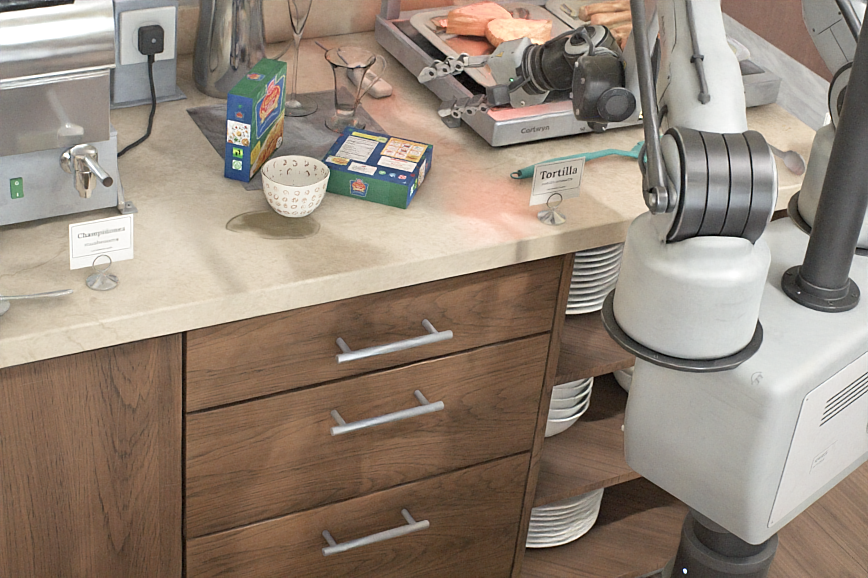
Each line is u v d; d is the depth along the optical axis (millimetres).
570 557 2682
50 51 1824
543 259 2170
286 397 2058
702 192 1484
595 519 2741
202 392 1981
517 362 2250
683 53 1558
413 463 2248
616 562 2684
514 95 2110
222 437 2037
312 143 2246
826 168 1788
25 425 1863
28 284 1853
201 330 1929
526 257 2109
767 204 1499
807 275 1690
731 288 1524
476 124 2304
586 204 2190
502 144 2281
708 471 1645
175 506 2056
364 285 1988
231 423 2032
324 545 2242
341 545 2201
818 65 4156
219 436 2033
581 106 1931
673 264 1525
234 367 1987
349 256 1998
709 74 1543
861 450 1814
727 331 1554
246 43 2298
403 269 2008
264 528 2162
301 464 2135
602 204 2195
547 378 2300
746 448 1592
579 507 2649
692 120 1525
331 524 2227
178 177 2119
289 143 2238
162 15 2234
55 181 1933
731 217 1500
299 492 2161
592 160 2307
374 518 2266
